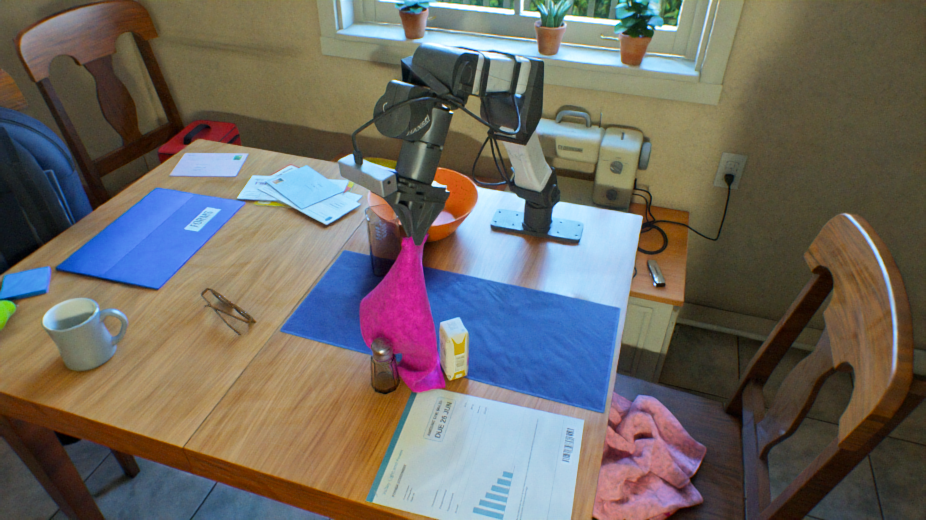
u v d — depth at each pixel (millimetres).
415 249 945
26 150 1301
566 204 1467
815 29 1575
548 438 949
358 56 1995
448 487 883
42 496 1686
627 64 1756
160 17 2160
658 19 1657
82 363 1039
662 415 1295
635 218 1423
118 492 1696
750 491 1112
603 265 1286
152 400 1003
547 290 1223
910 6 1488
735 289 2092
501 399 1009
